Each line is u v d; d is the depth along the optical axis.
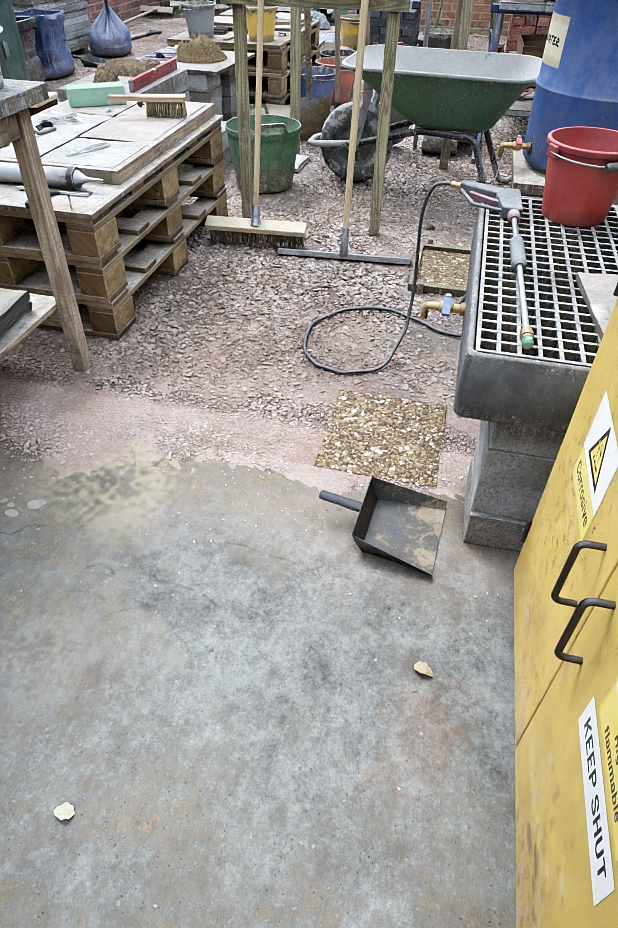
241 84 2.668
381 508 1.634
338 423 1.891
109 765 1.147
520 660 1.146
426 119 3.003
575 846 0.714
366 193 3.379
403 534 1.568
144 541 1.544
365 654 1.322
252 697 1.248
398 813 1.093
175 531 1.569
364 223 3.075
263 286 2.557
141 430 1.858
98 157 2.179
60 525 1.579
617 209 1.737
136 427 1.868
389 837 1.065
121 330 2.242
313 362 2.130
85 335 2.252
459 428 1.892
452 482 1.711
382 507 1.637
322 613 1.396
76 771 1.139
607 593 0.754
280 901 0.996
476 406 1.247
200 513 1.616
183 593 1.431
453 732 1.201
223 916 0.980
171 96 2.514
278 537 1.559
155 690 1.256
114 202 2.034
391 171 3.638
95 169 2.095
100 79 3.251
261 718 1.216
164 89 3.366
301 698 1.248
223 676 1.280
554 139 1.560
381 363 2.152
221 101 3.948
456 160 3.822
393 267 2.706
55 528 1.571
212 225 2.772
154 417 1.904
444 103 2.906
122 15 7.771
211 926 0.970
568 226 1.661
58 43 5.210
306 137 4.091
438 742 1.186
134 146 2.272
